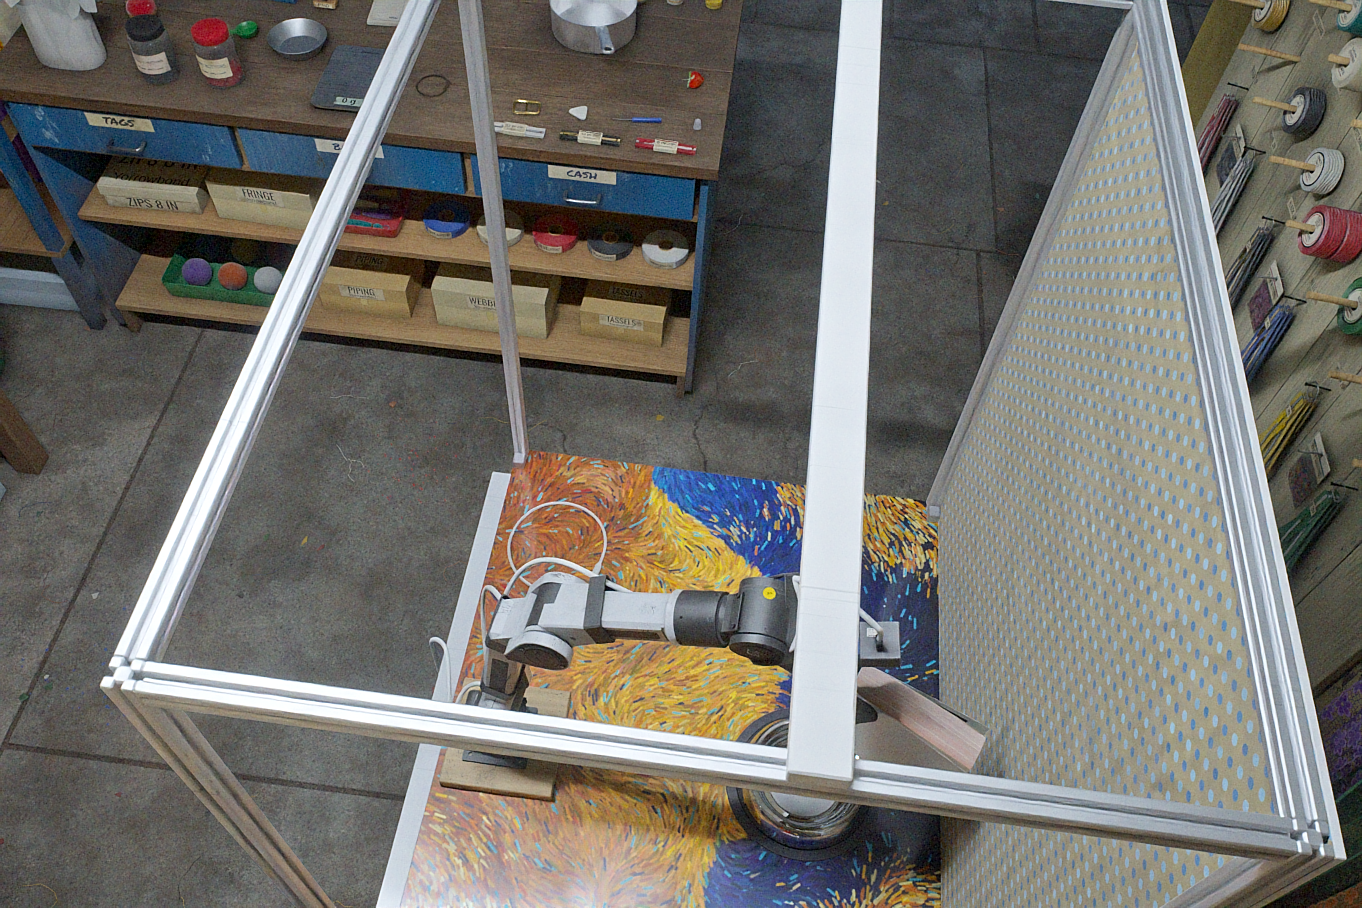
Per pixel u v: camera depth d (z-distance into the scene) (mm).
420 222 2911
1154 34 1079
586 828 1553
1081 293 1238
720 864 1533
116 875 2364
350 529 2865
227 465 749
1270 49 2393
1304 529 1955
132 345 3176
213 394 3090
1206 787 797
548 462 1898
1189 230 919
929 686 1695
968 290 3435
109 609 2710
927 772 649
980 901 1328
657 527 1834
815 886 1521
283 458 2980
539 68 2618
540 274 3041
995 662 1397
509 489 1864
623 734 655
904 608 1768
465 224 2881
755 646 1125
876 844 1557
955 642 1626
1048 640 1197
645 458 3029
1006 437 1484
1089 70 4090
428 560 2823
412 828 1546
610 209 2587
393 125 2482
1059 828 648
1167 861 844
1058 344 1301
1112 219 1164
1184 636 864
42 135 2608
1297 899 1936
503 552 1795
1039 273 1424
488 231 1484
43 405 3045
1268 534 753
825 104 3915
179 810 2446
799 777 634
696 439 3072
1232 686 777
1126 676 969
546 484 1873
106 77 2534
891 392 3195
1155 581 933
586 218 2945
